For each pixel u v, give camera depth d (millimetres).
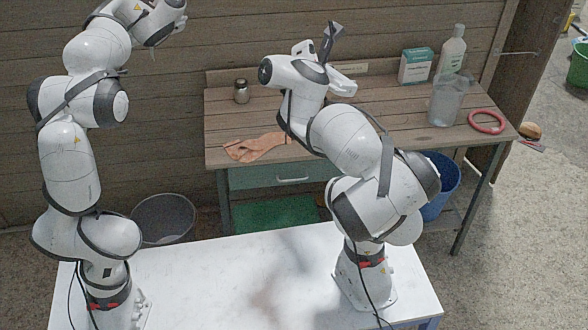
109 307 1229
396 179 862
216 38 1892
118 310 1243
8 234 2424
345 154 872
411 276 1443
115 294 1230
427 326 1401
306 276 1440
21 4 1678
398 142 1754
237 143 1734
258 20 1866
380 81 2048
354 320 1335
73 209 1021
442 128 1817
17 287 2197
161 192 2440
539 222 2520
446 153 2564
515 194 2669
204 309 1355
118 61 1086
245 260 1480
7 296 2162
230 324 1323
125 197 2425
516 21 2222
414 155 877
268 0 1814
